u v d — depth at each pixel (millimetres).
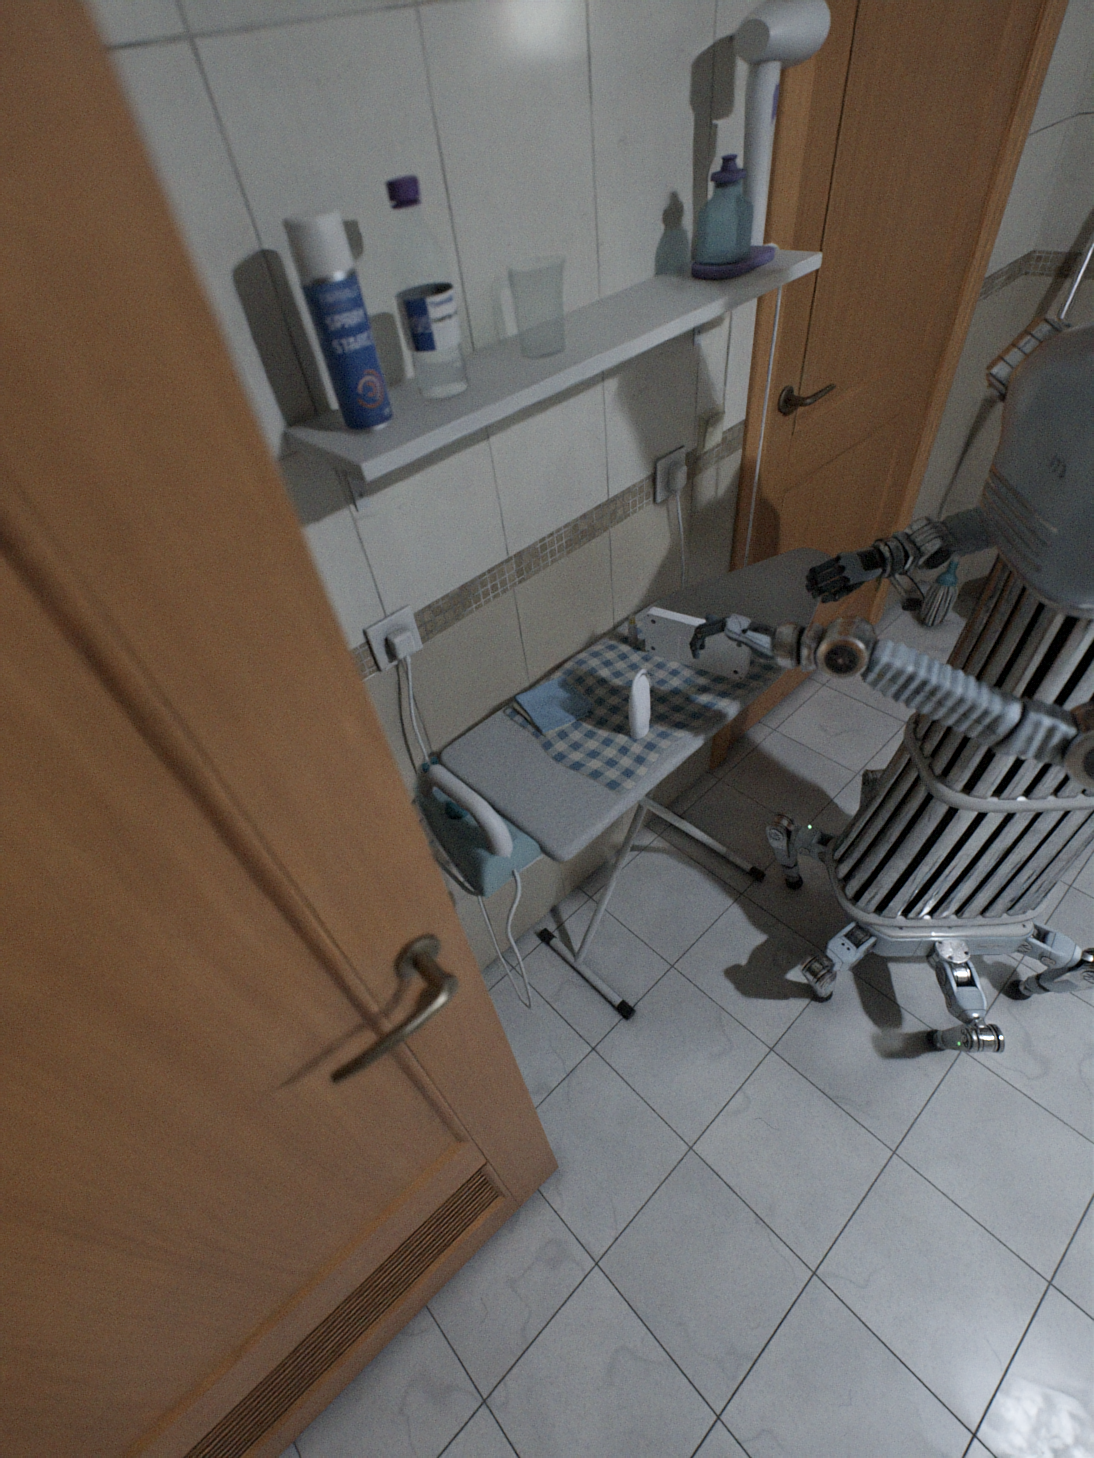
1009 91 1497
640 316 932
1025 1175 1376
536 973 1807
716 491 1476
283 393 788
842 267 1412
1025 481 878
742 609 1380
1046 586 873
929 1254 1311
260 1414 1068
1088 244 1836
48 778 365
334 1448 1231
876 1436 1156
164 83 598
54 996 437
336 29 660
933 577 2714
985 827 1218
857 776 2120
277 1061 629
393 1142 883
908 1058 1552
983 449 2333
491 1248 1406
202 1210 673
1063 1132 1418
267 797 457
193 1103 581
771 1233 1364
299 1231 836
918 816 1302
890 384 1786
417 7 695
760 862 1953
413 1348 1312
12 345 265
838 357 1568
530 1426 1218
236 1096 615
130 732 381
